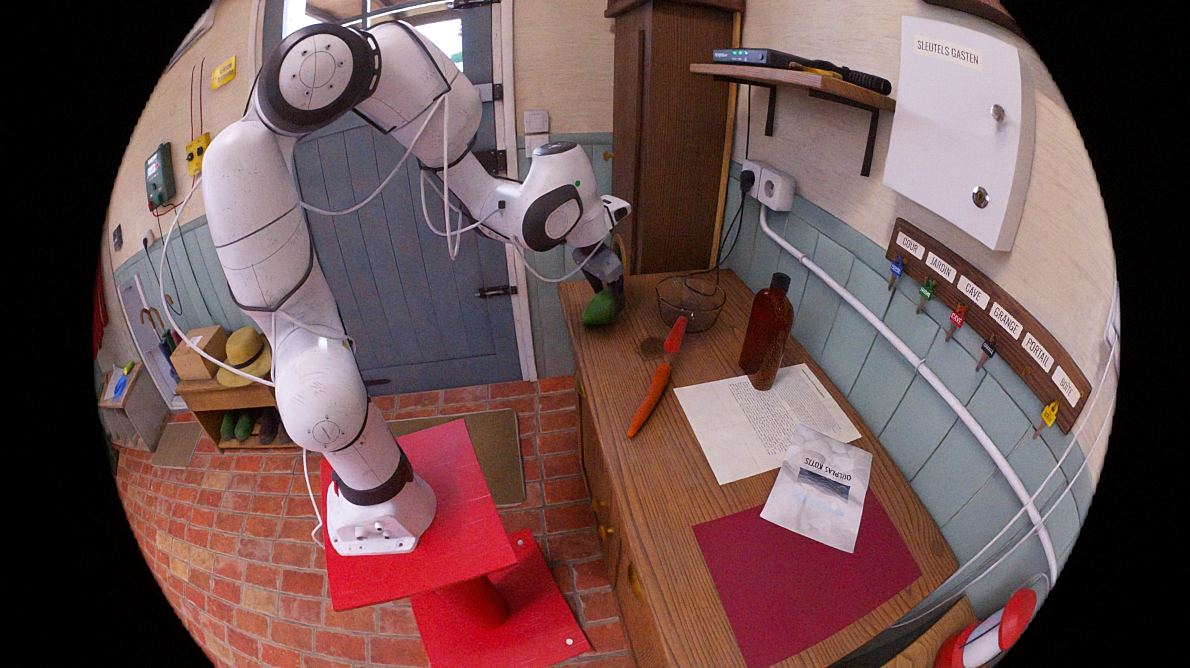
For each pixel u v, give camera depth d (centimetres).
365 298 147.3
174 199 88.5
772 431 62.6
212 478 118.5
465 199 57.4
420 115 35.0
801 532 46.8
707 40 80.1
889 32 39.8
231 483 120.3
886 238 55.8
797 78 44.3
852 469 53.9
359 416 36.3
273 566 96.5
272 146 25.3
